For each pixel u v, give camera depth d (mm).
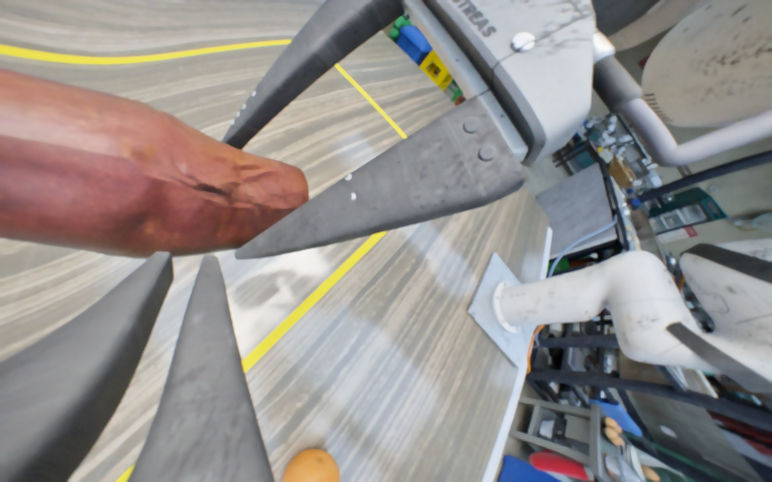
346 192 76
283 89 104
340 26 86
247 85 410
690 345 204
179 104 326
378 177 70
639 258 278
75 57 272
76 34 285
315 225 81
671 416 818
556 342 997
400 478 269
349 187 75
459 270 489
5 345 166
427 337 385
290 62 96
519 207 759
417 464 288
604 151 3345
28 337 170
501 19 51
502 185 55
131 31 328
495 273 532
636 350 245
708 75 84
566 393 1347
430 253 467
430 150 63
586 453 936
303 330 298
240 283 282
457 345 408
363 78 611
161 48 345
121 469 166
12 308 173
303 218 85
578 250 1457
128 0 349
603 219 1450
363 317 346
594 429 866
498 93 58
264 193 108
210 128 340
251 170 104
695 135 3532
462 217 569
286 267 320
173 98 324
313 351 293
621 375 896
